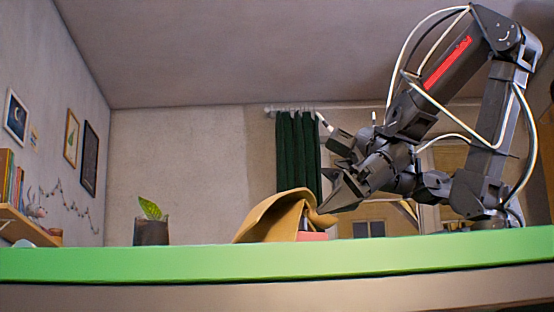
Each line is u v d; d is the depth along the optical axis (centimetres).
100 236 402.3
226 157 431.6
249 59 387.5
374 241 56.0
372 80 419.2
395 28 359.3
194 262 55.5
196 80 409.6
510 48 95.8
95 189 391.3
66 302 55.2
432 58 393.1
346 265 55.3
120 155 431.8
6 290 55.6
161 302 55.2
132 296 55.4
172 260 55.6
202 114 442.8
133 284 55.9
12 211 212.1
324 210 109.5
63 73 336.2
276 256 55.6
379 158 112.8
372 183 111.1
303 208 109.1
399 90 434.2
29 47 283.2
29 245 63.0
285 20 348.5
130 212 417.4
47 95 309.5
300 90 429.4
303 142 410.4
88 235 374.9
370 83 423.2
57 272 55.2
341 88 428.7
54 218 314.0
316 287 55.6
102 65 384.1
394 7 339.0
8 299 55.2
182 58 382.3
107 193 422.0
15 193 224.1
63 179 332.2
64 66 338.0
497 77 98.0
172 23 345.5
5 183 215.2
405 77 96.4
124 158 431.0
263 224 108.0
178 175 426.9
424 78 110.7
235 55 382.2
